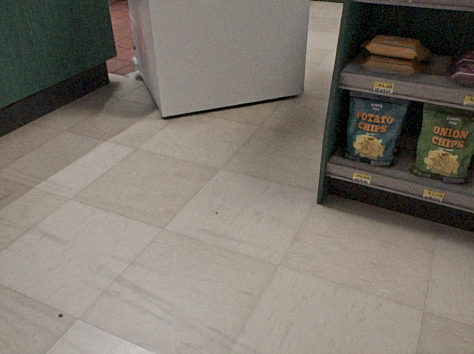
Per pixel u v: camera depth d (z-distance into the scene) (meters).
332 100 1.038
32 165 1.385
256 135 1.516
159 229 1.116
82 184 1.291
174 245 1.065
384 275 0.970
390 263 1.000
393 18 1.126
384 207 1.163
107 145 1.481
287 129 1.547
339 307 0.900
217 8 1.480
